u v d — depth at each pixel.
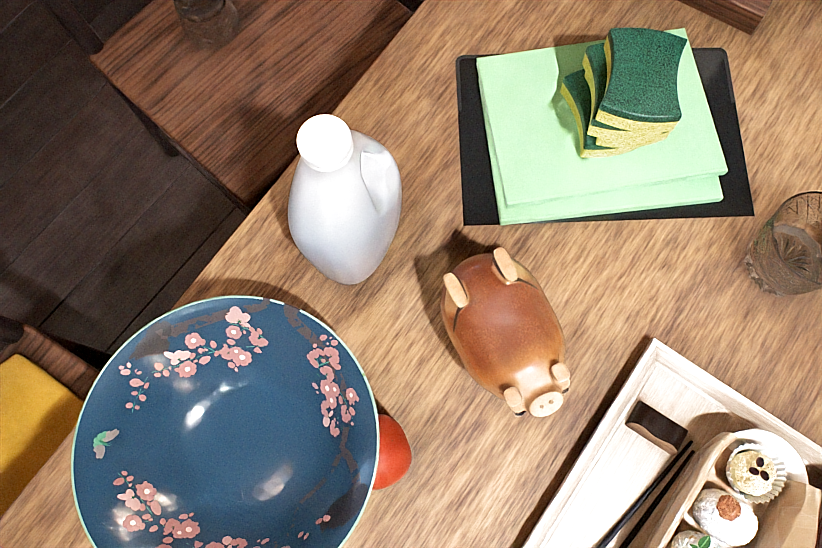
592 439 0.635
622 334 0.683
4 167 1.439
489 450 0.653
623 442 0.649
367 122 0.745
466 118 0.746
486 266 0.595
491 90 0.735
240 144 1.029
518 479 0.646
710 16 0.781
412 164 0.732
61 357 0.944
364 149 0.545
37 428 0.891
